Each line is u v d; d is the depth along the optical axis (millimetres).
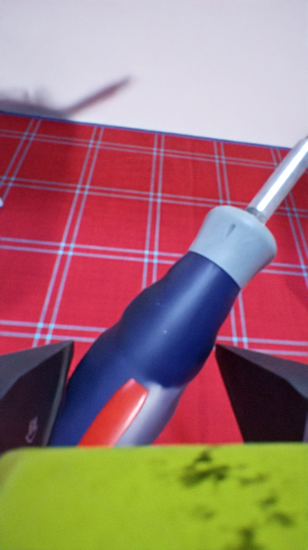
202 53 247
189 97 278
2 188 242
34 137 282
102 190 254
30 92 280
